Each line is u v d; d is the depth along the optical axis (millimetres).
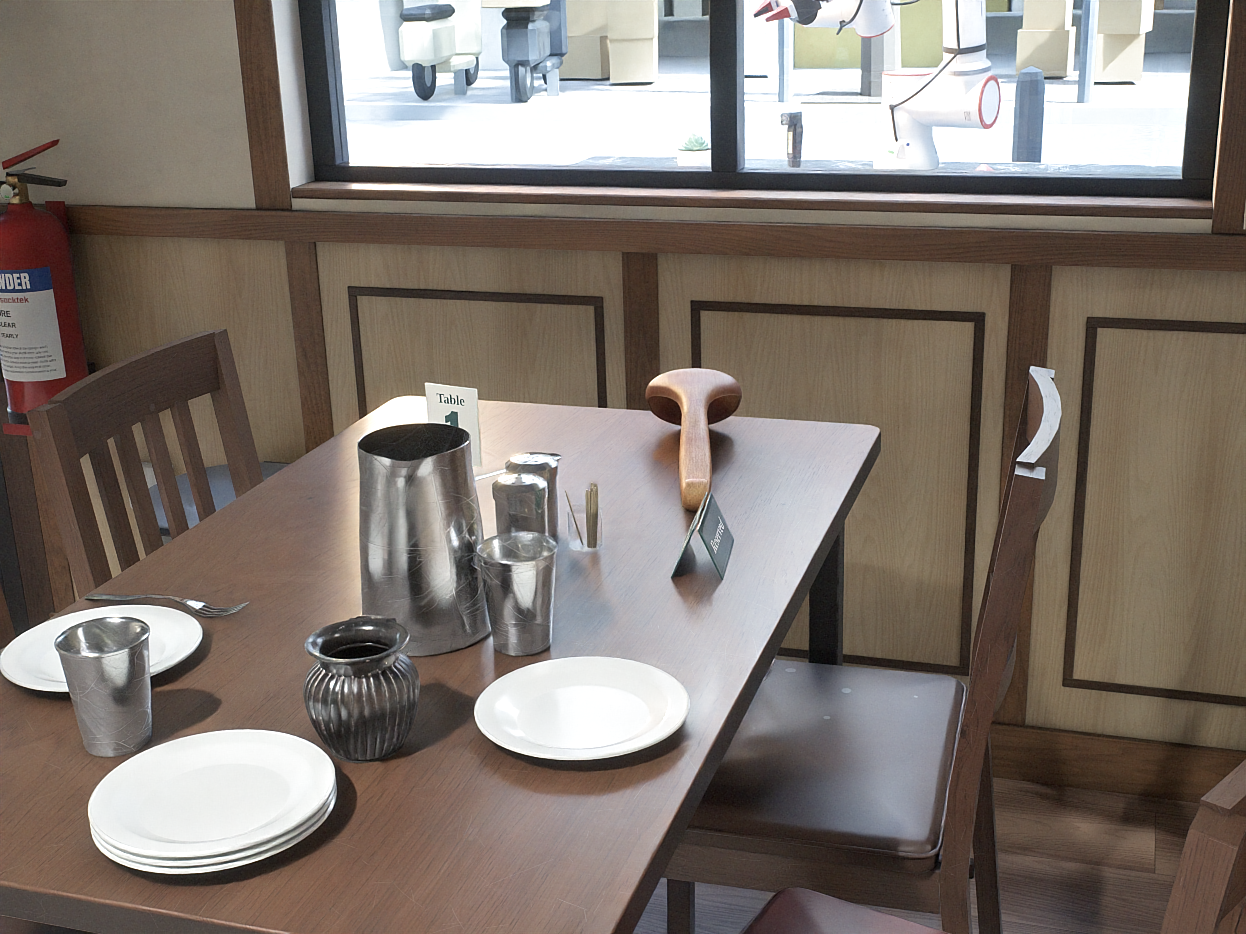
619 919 1062
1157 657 2521
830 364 2531
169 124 2763
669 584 1594
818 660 2109
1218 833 920
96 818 1146
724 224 2491
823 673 2036
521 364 2700
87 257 2901
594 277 2607
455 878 1112
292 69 2707
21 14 2783
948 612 2606
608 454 1992
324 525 1784
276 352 2842
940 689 1988
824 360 2532
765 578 1601
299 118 2741
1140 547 2472
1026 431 1860
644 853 1135
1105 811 2554
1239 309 2312
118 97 2777
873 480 2572
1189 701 2528
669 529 1739
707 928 2291
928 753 1838
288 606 1572
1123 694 2559
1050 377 1834
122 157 2814
